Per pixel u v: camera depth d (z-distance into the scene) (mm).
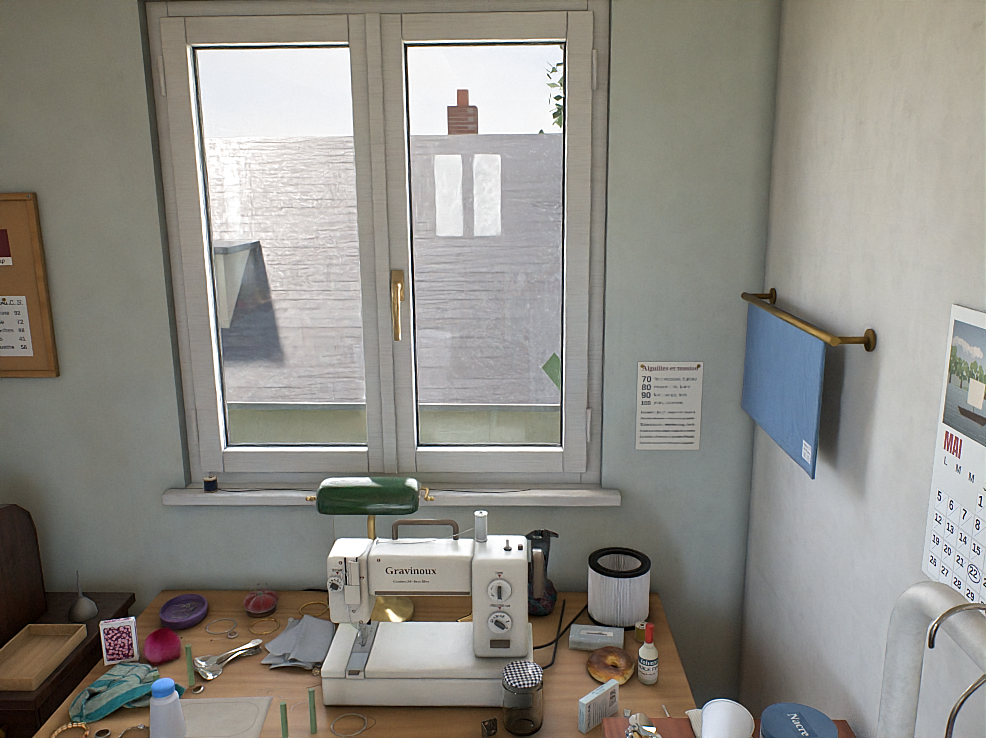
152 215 1832
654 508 1953
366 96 1775
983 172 960
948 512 1032
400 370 1908
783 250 1691
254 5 1763
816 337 1323
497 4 1749
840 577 1394
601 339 1903
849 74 1350
